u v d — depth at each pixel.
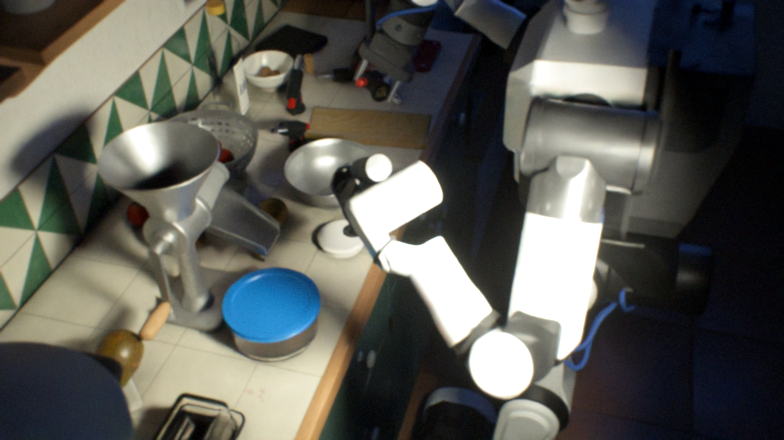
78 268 1.546
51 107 1.474
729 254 2.821
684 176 1.115
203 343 1.398
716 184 3.110
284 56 2.034
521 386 0.973
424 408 2.217
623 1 1.170
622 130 0.933
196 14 1.897
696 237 2.889
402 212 1.080
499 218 2.986
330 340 1.397
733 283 2.717
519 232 2.926
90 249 1.586
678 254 1.309
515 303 1.000
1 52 1.126
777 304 2.644
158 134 1.315
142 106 1.740
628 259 1.274
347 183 1.212
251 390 1.321
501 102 2.692
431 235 2.154
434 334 2.567
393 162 1.781
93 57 1.566
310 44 2.152
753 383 2.412
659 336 2.549
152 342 1.403
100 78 1.597
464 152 2.485
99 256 1.570
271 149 1.827
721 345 2.520
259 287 1.400
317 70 2.085
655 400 2.369
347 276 1.514
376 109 1.943
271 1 2.287
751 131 3.259
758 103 3.190
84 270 1.542
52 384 0.873
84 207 1.603
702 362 2.471
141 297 1.485
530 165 0.971
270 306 1.366
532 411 1.530
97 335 1.418
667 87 0.999
